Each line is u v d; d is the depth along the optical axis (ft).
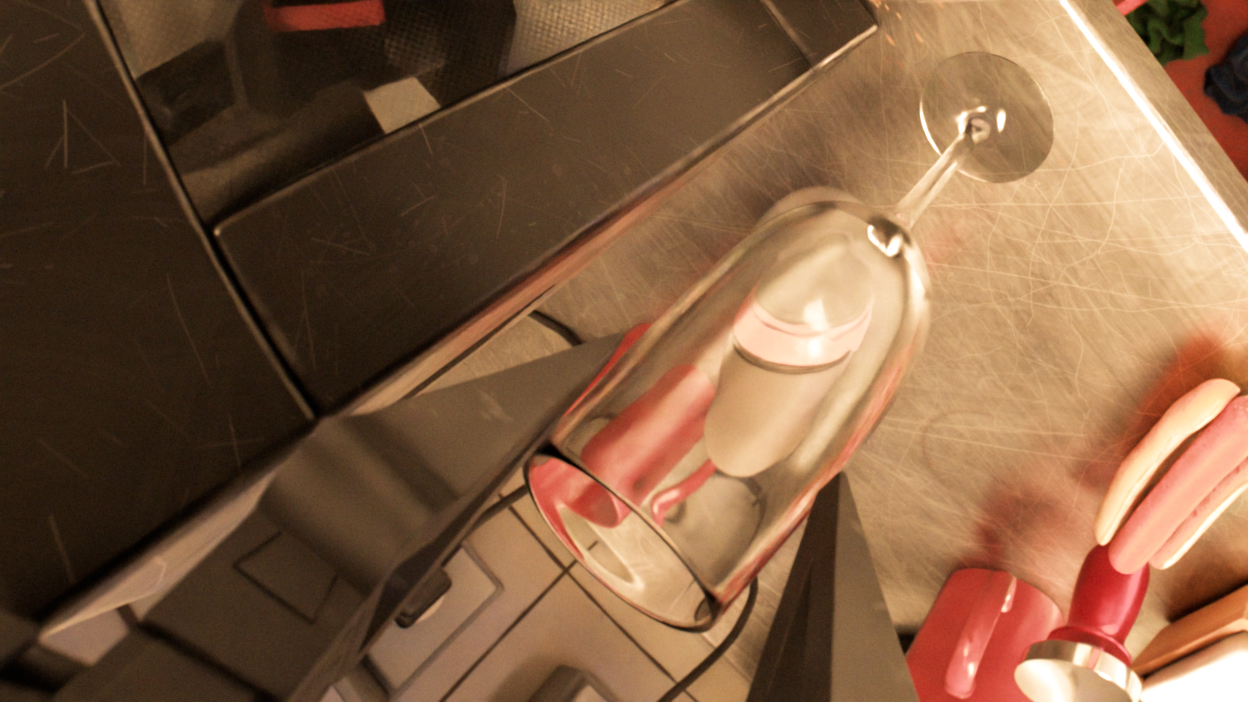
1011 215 1.082
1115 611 1.045
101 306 0.320
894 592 1.517
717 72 0.783
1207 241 0.965
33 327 0.300
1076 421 1.145
